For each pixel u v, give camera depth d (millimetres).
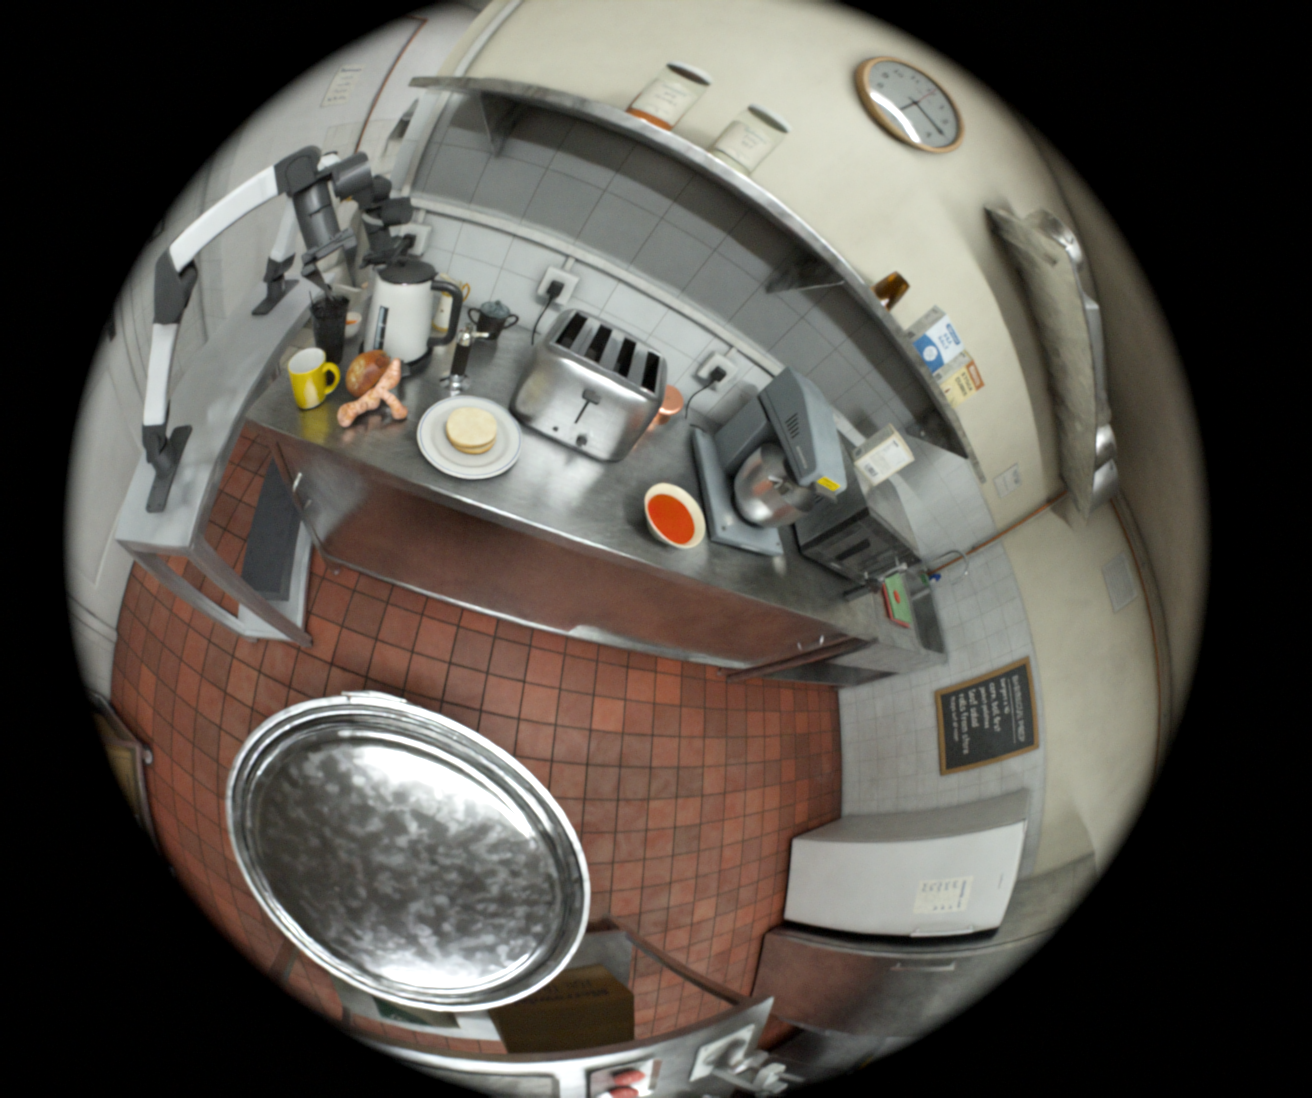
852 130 294
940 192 333
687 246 660
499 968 216
